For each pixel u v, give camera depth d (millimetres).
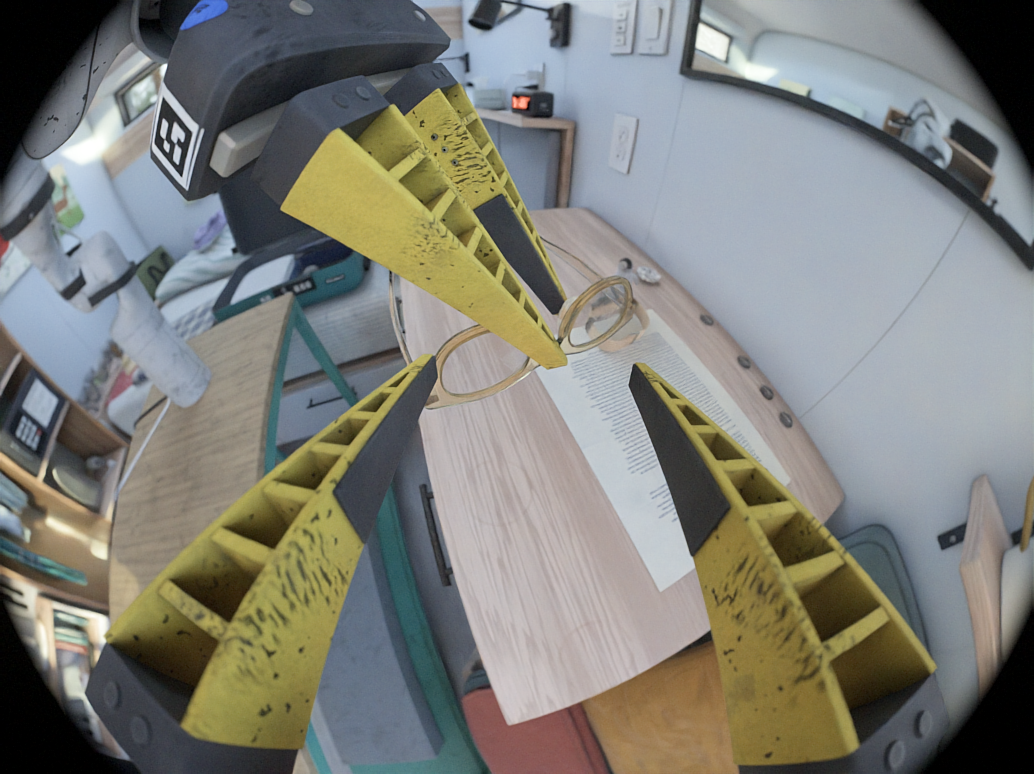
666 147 363
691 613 188
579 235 545
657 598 199
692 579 205
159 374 273
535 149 662
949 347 94
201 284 945
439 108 76
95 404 491
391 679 487
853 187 145
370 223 63
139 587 155
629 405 311
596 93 438
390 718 420
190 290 934
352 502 55
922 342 124
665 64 269
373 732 387
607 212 584
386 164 67
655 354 356
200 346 429
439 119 80
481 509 247
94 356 586
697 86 251
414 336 369
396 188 55
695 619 184
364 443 63
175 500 246
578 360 347
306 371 854
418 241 70
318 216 58
